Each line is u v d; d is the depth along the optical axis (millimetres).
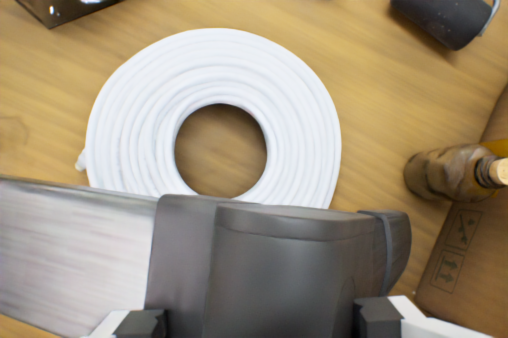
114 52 307
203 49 258
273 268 81
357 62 327
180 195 114
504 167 228
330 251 86
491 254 257
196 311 104
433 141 330
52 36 303
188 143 310
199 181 309
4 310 138
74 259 126
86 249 125
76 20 305
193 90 260
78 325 123
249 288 82
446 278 292
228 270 85
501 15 342
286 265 81
